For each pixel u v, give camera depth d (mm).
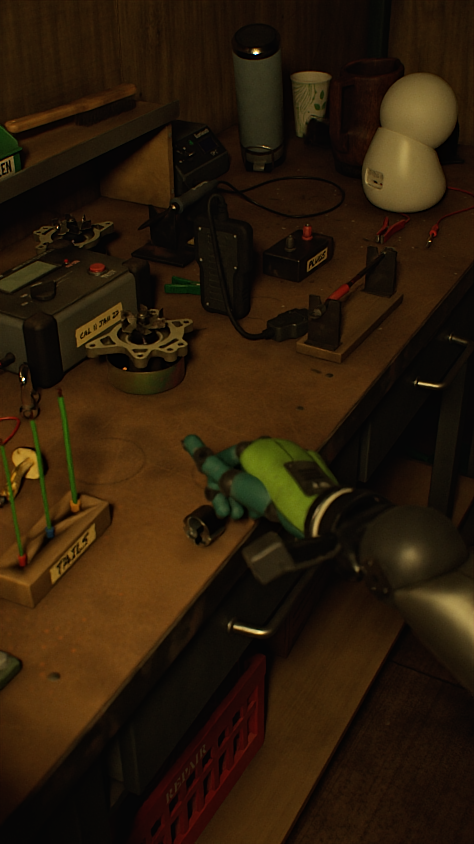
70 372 1126
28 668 745
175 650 799
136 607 799
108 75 1557
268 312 1248
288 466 751
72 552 834
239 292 1203
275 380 1104
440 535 634
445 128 1458
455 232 1464
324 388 1087
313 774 1483
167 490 932
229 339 1188
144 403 1066
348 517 689
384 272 1242
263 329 1209
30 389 1052
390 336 1189
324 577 1802
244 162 1699
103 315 1142
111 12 1522
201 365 1135
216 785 1409
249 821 1417
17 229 1458
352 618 1762
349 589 1826
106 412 1052
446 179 1663
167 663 791
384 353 1153
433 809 1649
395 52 2491
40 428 1027
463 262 1371
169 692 858
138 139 1521
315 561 632
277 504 736
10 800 647
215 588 840
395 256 1223
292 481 739
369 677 1644
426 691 1865
